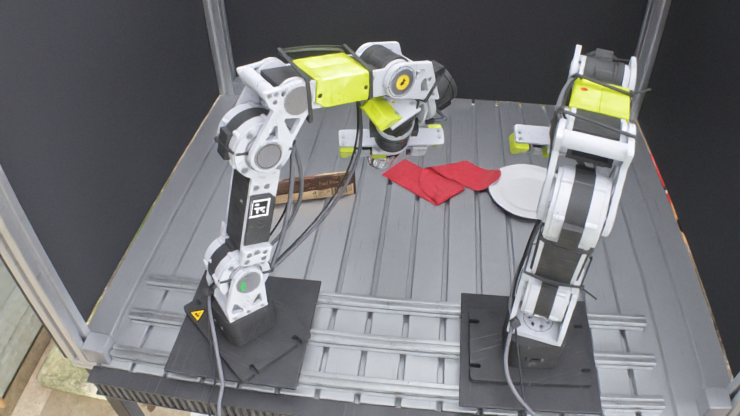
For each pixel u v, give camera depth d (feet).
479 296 2.959
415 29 4.259
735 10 2.746
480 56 4.337
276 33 4.428
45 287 2.388
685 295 3.014
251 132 2.099
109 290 3.135
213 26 4.327
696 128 3.271
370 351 2.821
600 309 2.971
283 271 3.235
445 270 3.270
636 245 3.323
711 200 3.032
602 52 2.420
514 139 2.670
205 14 4.239
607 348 2.780
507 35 4.185
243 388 2.675
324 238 3.429
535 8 4.005
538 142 2.659
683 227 3.396
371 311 3.001
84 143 2.838
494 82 4.474
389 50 2.383
